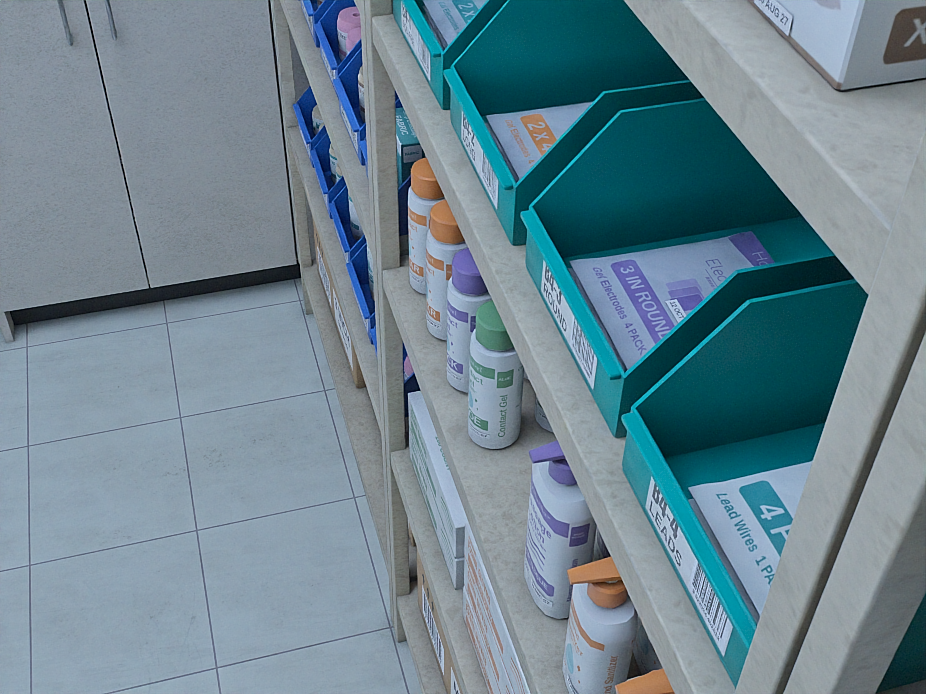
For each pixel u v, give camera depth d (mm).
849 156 404
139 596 2064
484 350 1120
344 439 2348
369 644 1998
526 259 887
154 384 2457
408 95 1084
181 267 2517
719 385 712
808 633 478
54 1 2053
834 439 429
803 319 692
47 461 2295
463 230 963
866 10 413
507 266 895
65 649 1983
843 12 422
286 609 2048
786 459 747
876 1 412
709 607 642
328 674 1954
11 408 2400
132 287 2517
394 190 1350
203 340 2560
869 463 416
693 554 650
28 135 2211
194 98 2255
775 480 699
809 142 413
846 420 418
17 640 1995
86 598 2060
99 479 2262
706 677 635
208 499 2229
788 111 426
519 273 889
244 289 2690
